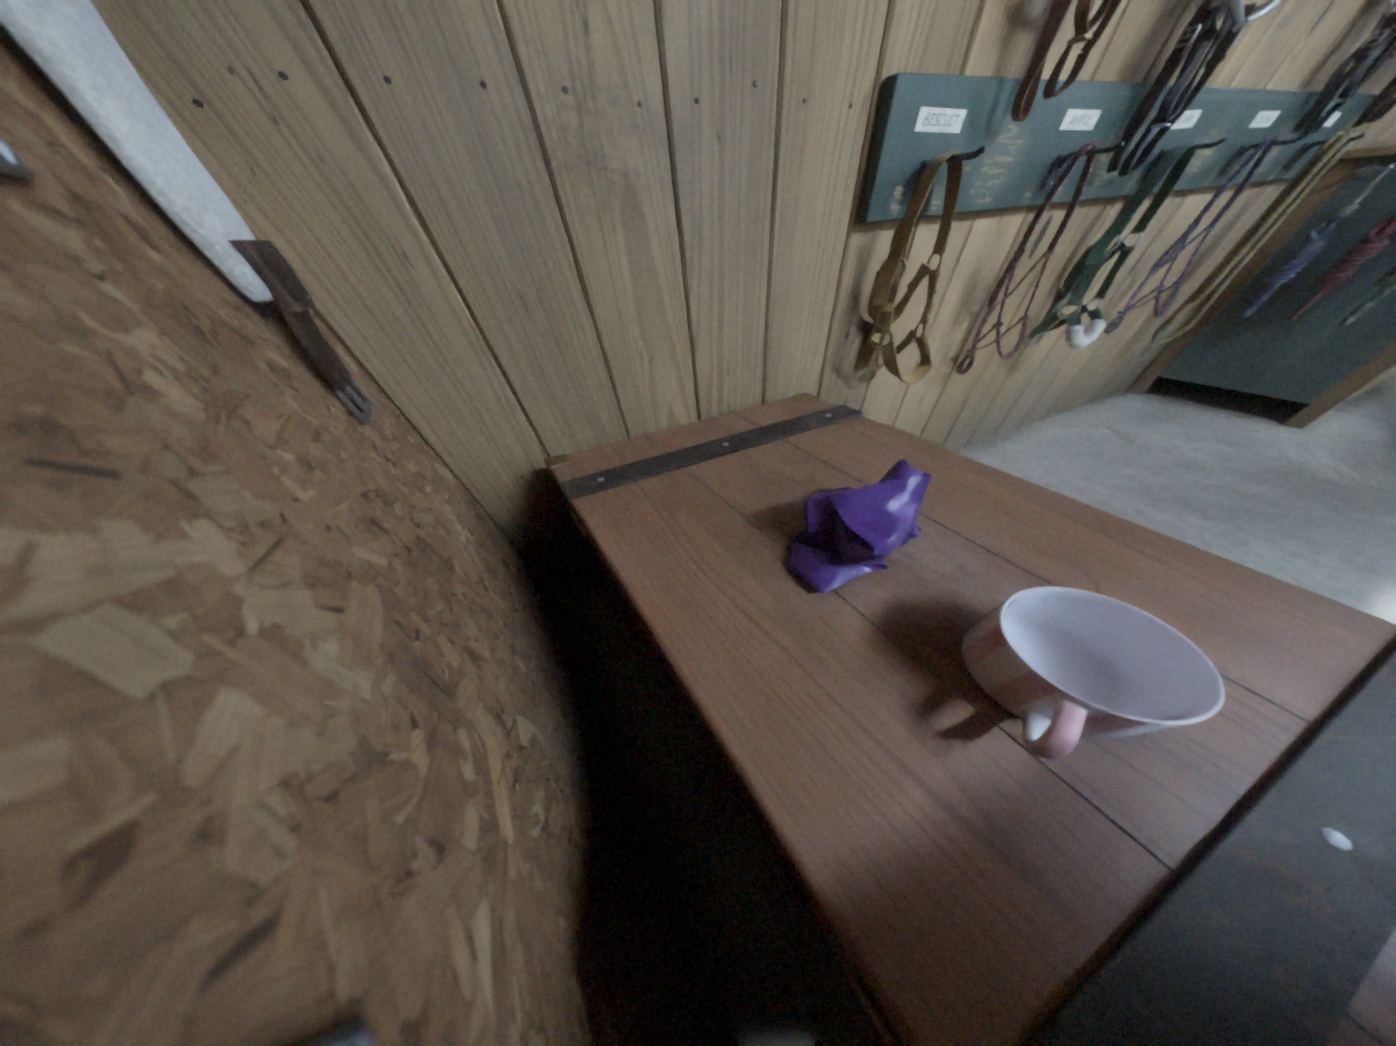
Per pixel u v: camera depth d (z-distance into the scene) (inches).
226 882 3.89
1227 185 32.43
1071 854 7.98
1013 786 8.95
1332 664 10.66
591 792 15.71
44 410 4.66
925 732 9.98
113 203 7.86
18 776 3.08
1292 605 12.17
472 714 10.21
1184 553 14.13
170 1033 3.09
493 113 14.07
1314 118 32.11
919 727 10.08
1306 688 10.22
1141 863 7.81
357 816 5.60
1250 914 7.07
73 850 3.13
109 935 3.07
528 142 14.96
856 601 13.39
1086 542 14.88
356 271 15.44
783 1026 16.42
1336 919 6.96
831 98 18.13
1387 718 9.40
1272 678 10.47
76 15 7.58
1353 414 53.06
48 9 7.14
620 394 24.34
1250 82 28.39
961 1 17.63
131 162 8.24
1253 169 32.63
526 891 8.31
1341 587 31.60
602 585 37.07
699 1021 13.33
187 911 3.54
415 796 6.83
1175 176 29.20
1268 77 28.79
